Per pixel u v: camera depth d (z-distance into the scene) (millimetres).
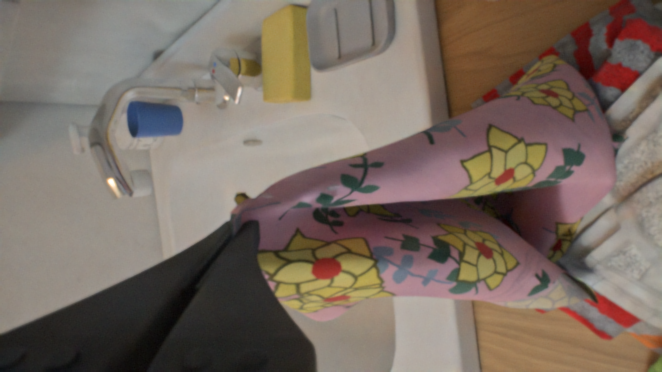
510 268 196
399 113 393
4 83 649
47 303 763
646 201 216
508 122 189
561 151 197
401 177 154
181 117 752
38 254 760
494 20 355
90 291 815
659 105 214
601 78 247
